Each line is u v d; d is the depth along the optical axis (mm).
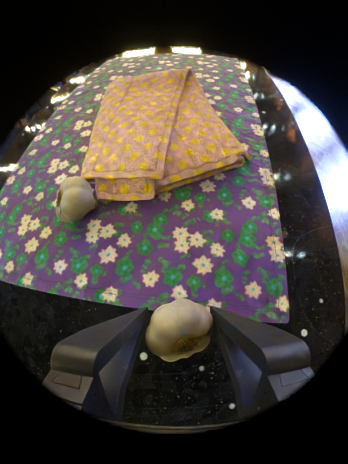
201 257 161
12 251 172
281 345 61
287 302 142
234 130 230
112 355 73
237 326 86
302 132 250
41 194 200
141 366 129
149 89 226
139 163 172
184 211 181
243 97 267
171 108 206
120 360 93
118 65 357
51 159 224
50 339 138
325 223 171
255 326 83
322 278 149
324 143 241
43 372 126
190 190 191
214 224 174
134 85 228
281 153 212
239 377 82
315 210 177
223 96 268
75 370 57
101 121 211
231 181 194
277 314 139
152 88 227
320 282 148
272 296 145
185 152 182
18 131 1023
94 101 280
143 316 122
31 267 164
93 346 65
